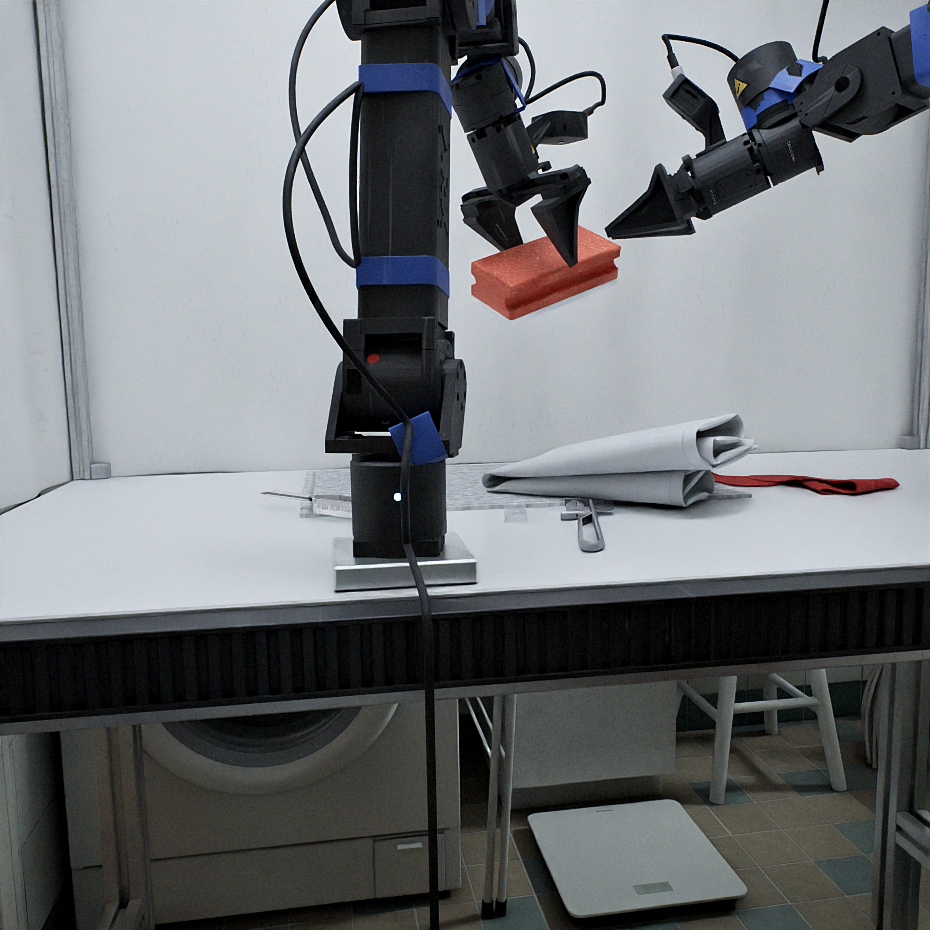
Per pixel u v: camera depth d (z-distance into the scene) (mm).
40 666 435
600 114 1081
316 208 1035
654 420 1153
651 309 1134
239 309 1039
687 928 1304
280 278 1039
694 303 1134
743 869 1452
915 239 1173
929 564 549
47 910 1217
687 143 1109
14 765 1115
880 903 1262
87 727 482
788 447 1190
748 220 1131
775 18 1106
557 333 1117
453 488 870
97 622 459
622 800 1684
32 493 872
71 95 977
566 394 1128
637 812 1583
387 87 528
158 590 510
